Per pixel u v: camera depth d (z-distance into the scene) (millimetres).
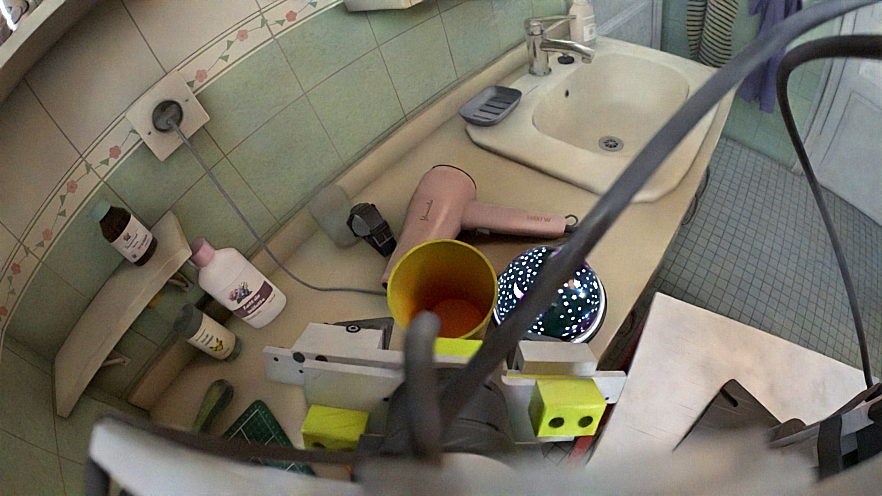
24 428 183
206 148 416
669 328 359
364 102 573
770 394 278
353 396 165
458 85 697
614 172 518
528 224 475
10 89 149
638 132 754
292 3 393
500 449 116
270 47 409
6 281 226
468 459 109
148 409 472
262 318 507
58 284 302
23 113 186
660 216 470
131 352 432
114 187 333
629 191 71
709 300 1175
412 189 615
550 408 145
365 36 505
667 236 450
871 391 109
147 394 463
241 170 472
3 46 84
